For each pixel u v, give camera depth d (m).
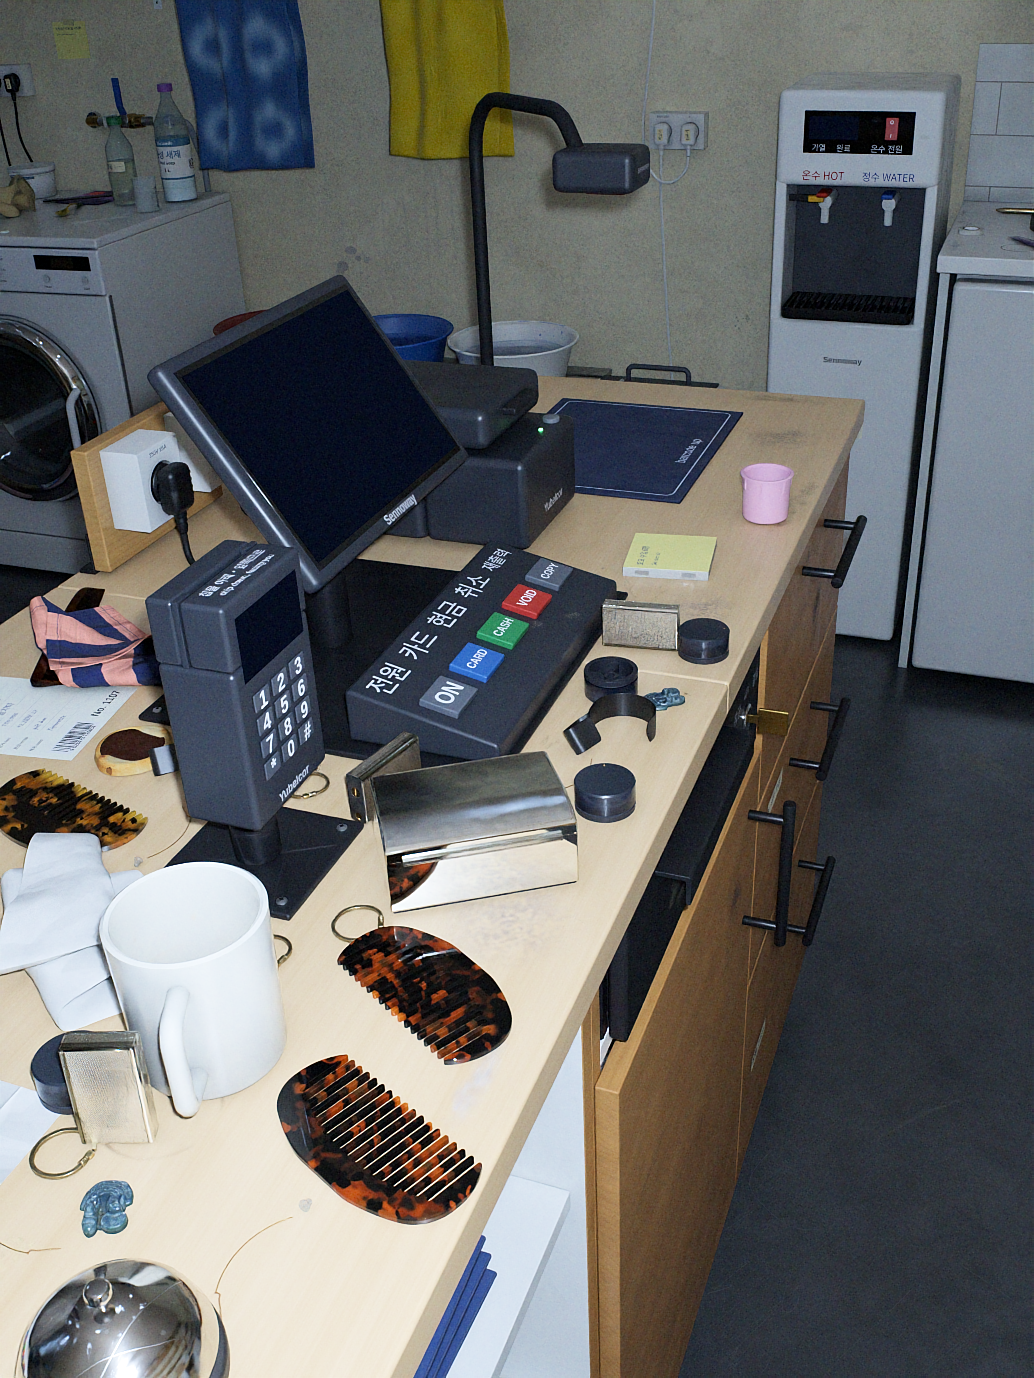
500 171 3.075
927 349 2.707
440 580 1.180
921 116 2.382
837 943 2.093
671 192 2.962
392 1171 0.629
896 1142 1.751
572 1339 1.046
